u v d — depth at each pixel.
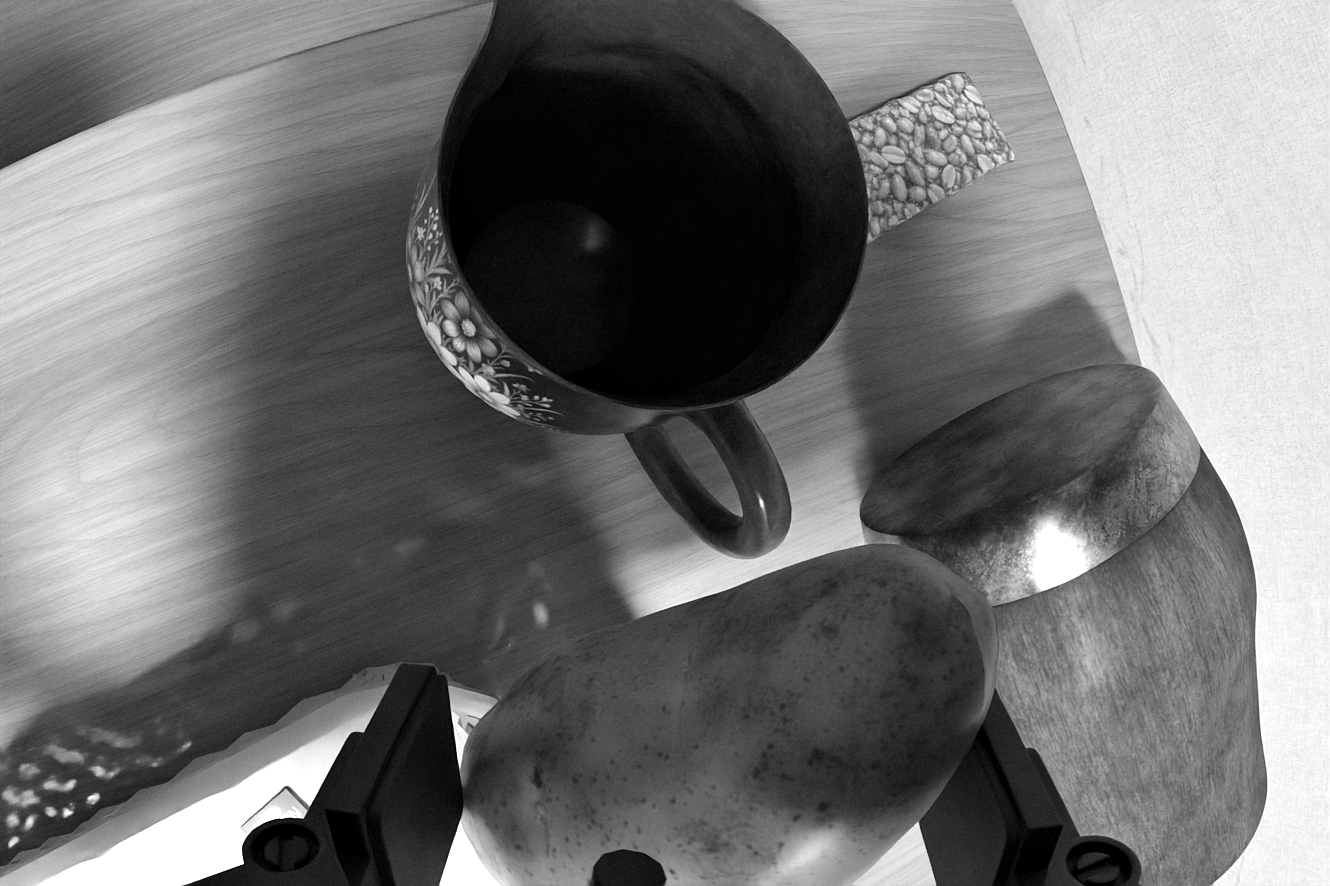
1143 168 0.569
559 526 0.292
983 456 0.271
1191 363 0.594
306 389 0.265
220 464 0.255
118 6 0.476
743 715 0.117
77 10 0.464
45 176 0.231
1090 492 0.219
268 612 0.259
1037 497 0.222
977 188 0.352
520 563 0.287
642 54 0.212
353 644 0.268
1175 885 0.246
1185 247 0.561
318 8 0.529
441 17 0.279
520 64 0.196
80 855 0.150
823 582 0.124
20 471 0.229
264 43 0.516
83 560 0.237
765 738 0.114
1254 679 0.244
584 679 0.139
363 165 0.271
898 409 0.336
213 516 0.253
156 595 0.246
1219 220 0.523
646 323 0.294
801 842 0.111
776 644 0.120
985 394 0.350
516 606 0.286
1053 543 0.221
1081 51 0.575
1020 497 0.227
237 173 0.256
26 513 0.230
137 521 0.244
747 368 0.200
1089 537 0.219
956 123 0.332
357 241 0.270
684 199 0.275
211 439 0.254
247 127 0.257
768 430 0.317
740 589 0.141
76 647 0.235
